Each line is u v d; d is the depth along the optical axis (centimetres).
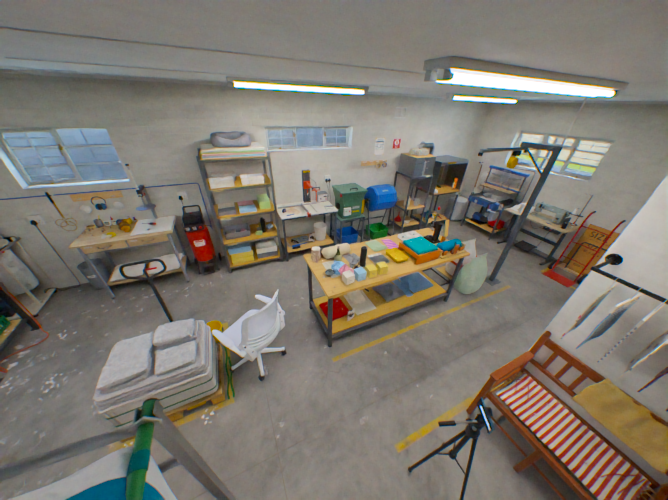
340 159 428.1
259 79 218.5
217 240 406.8
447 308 335.9
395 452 195.1
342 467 185.9
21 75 235.9
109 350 263.1
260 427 206.6
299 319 309.7
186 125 310.6
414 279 340.8
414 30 57.7
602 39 58.6
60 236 313.2
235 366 243.9
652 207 133.4
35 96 246.2
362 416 216.6
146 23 61.1
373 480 180.1
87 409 213.6
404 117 439.7
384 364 260.5
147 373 182.6
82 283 352.2
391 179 500.9
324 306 299.5
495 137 513.9
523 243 474.4
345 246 281.5
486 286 380.2
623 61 82.5
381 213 538.1
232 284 362.9
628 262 146.2
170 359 190.4
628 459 162.3
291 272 393.2
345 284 239.3
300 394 230.9
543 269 426.4
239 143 304.7
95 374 240.2
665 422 142.7
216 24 59.5
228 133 320.6
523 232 482.9
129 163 305.5
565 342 185.8
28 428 200.1
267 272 390.9
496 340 292.6
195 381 196.7
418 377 249.4
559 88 120.4
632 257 144.3
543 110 429.9
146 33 71.3
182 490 172.0
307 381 241.8
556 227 399.8
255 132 348.7
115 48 97.8
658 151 326.2
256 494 171.6
